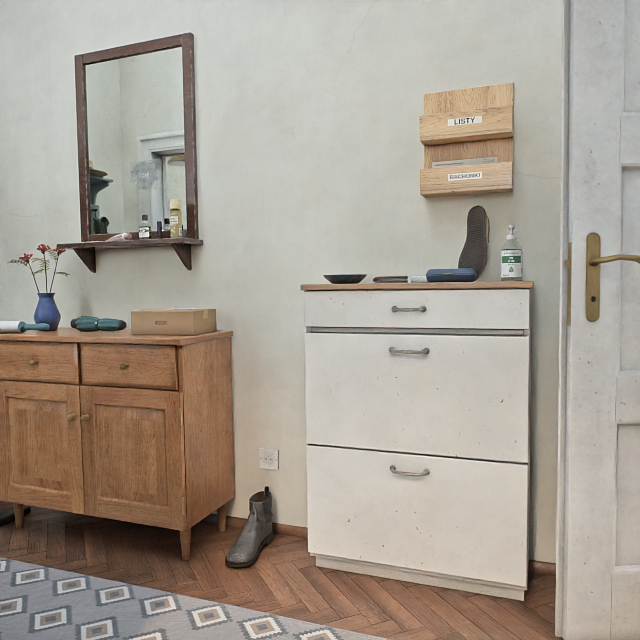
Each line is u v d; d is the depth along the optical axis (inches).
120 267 100.70
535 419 77.91
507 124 73.67
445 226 80.53
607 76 58.86
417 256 82.18
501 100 76.57
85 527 95.62
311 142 86.74
